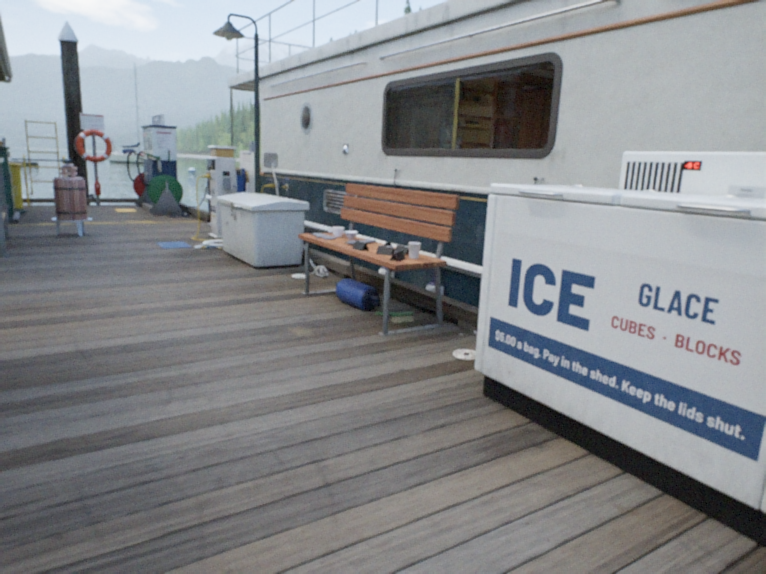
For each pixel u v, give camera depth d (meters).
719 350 1.605
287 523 1.601
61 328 3.259
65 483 1.748
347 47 5.183
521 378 2.288
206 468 1.866
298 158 6.441
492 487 1.823
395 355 3.038
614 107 2.944
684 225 1.663
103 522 1.571
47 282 4.370
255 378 2.641
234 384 2.561
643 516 1.703
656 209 1.737
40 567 1.392
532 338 2.218
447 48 4.051
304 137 6.256
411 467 1.924
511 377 2.337
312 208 6.227
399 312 3.920
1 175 6.123
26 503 1.641
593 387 1.988
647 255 1.772
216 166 6.832
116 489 1.731
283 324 3.522
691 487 1.751
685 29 2.599
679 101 2.650
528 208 2.181
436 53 4.162
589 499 1.779
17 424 2.107
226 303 3.968
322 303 4.079
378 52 4.831
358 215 4.267
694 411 1.682
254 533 1.553
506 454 2.042
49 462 1.862
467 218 4.014
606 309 1.916
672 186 2.114
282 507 1.674
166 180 9.387
